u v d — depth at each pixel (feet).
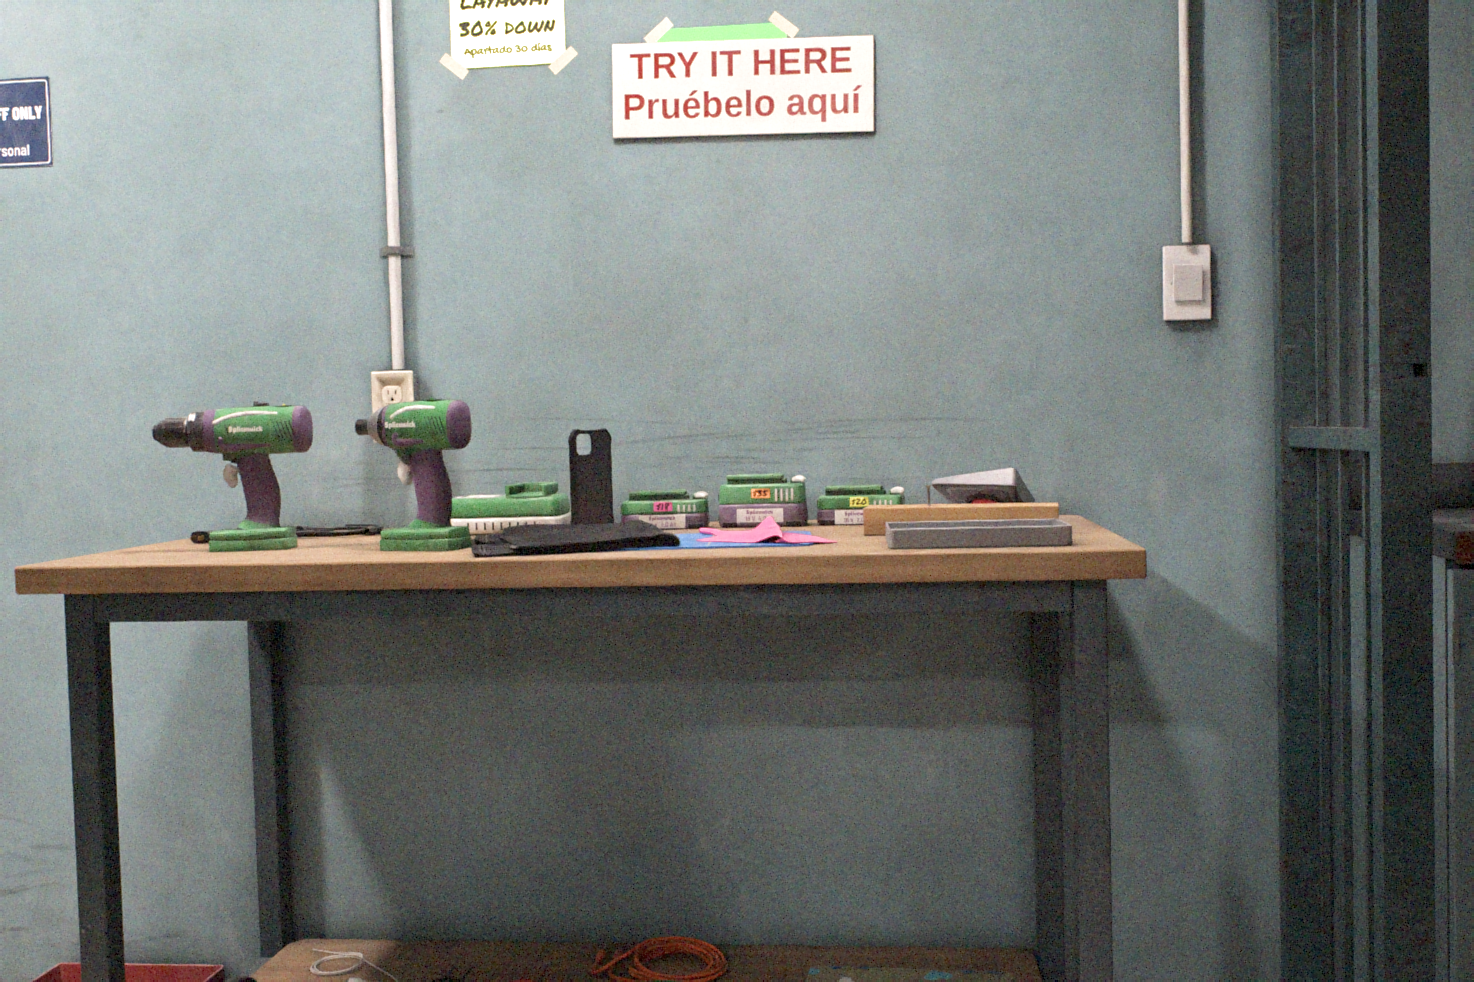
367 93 7.582
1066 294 7.234
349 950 7.554
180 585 5.736
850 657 7.432
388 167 7.520
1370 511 5.725
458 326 7.583
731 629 7.493
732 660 7.500
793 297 7.384
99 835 5.960
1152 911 7.319
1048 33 7.188
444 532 6.009
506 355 7.561
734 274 7.412
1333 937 7.227
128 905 7.927
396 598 5.777
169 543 6.899
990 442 7.307
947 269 7.293
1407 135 5.529
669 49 7.379
